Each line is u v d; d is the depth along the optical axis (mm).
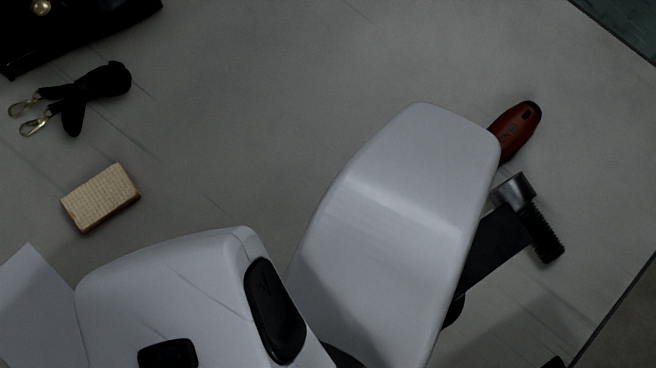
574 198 899
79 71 913
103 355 384
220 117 907
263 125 907
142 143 903
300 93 912
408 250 394
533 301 884
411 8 926
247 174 899
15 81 910
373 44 920
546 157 905
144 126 905
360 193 398
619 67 919
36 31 883
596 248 892
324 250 404
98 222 882
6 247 886
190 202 895
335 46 919
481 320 881
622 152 906
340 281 406
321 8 925
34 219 891
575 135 908
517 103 912
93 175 898
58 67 913
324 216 399
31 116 905
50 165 899
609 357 1620
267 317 367
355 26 922
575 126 910
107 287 381
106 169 883
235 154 902
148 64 914
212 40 919
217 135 905
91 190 880
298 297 415
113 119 906
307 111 909
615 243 893
